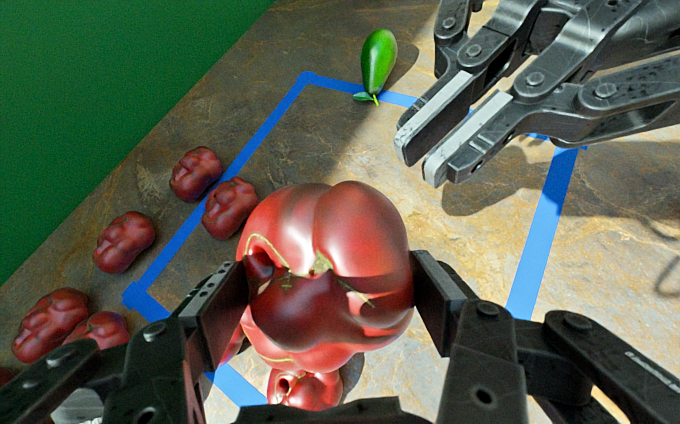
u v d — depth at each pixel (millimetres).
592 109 80
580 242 332
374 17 631
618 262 315
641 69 77
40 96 444
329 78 566
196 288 95
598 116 81
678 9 80
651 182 346
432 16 589
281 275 97
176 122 607
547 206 359
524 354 62
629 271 309
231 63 668
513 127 91
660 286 297
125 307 423
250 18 716
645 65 77
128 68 531
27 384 54
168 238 466
